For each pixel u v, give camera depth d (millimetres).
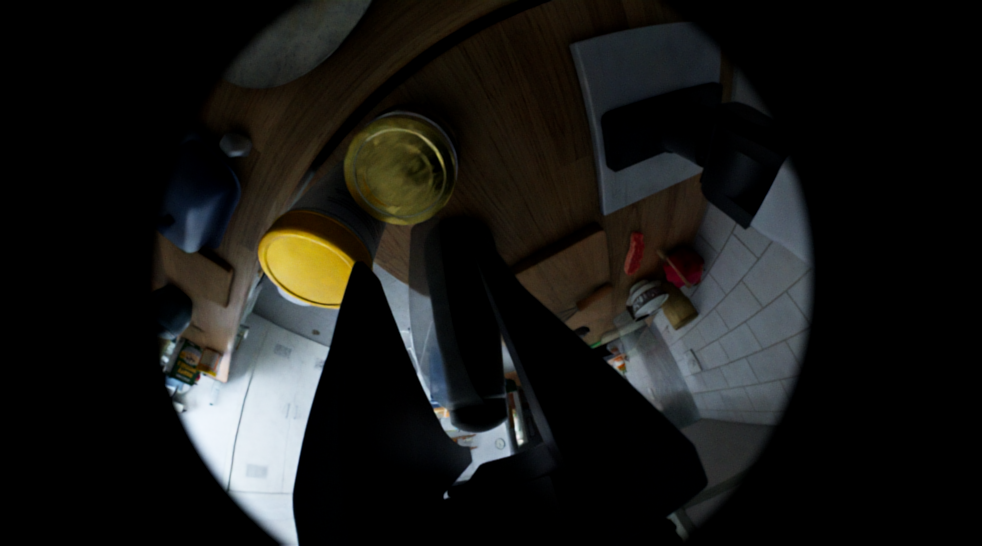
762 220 70
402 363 63
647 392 1162
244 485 690
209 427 711
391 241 254
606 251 301
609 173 203
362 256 120
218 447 691
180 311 193
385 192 115
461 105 149
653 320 766
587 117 164
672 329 606
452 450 73
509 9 96
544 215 259
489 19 104
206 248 172
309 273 111
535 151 192
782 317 144
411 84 127
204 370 375
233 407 1021
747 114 56
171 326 166
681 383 605
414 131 90
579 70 123
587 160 203
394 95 131
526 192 230
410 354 2926
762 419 172
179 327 188
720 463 175
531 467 64
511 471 67
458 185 212
